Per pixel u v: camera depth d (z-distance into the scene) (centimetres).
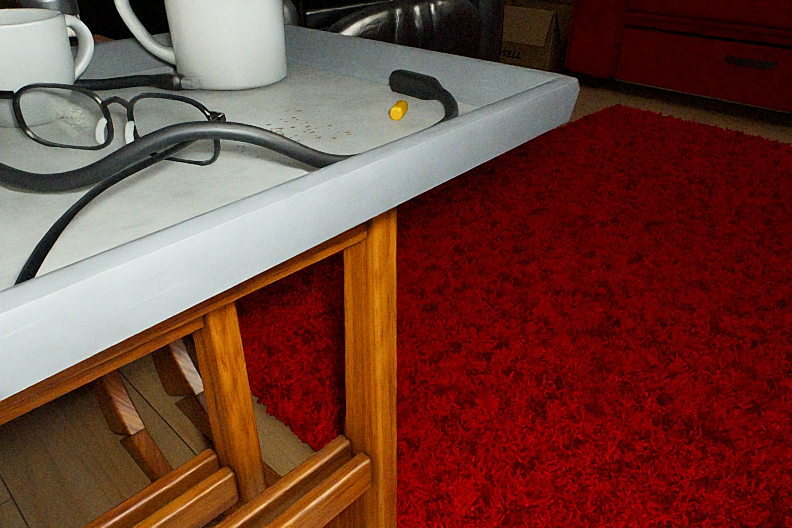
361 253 38.8
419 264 116.0
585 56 231.0
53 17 33.5
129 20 41.7
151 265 18.2
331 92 42.1
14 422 82.4
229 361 41.2
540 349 92.2
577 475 72.0
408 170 26.5
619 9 215.9
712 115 207.7
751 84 195.6
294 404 81.6
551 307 102.1
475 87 39.8
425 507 68.1
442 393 85.3
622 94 230.3
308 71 47.5
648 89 237.0
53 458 77.1
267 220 21.1
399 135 34.3
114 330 18.2
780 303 104.0
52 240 19.7
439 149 27.7
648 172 154.9
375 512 51.8
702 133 182.7
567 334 97.3
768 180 150.1
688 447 75.7
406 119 36.9
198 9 39.0
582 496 69.6
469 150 29.9
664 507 69.2
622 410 81.1
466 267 112.8
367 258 38.5
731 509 68.1
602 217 131.8
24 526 68.6
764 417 79.7
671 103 220.1
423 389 84.7
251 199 21.1
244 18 39.8
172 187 27.8
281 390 85.0
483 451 75.5
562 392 85.6
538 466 73.1
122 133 34.3
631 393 83.7
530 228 127.5
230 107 38.8
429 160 27.4
